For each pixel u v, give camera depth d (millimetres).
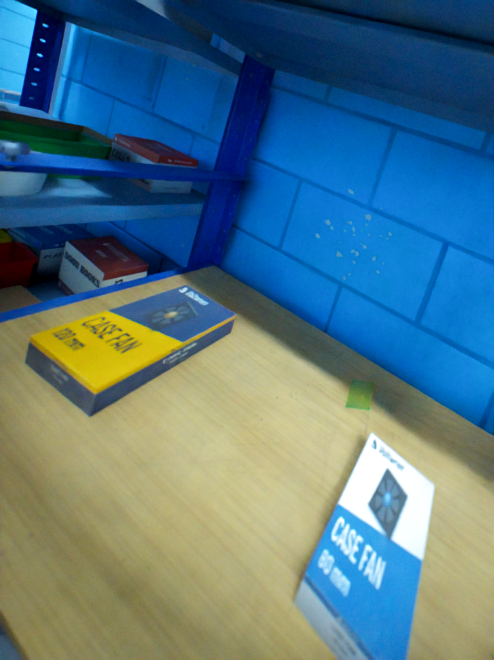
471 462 288
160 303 308
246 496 199
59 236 494
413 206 396
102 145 385
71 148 351
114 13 342
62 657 124
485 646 172
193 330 289
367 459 231
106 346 240
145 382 246
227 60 396
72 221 301
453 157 379
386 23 204
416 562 180
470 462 287
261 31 340
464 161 374
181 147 539
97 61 616
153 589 149
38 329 259
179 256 541
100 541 158
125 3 279
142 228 573
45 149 330
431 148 388
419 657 159
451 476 266
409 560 180
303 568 176
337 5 210
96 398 209
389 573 171
